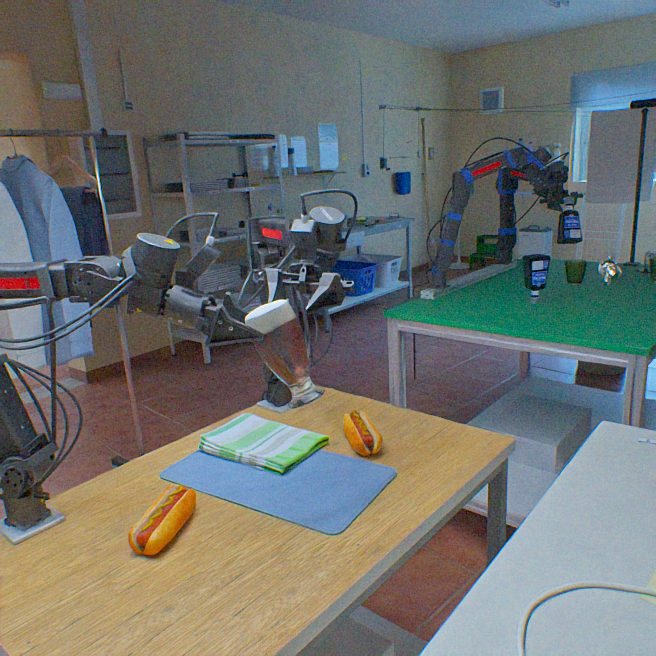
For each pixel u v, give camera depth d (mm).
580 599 786
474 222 7978
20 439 945
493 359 4274
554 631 736
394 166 6965
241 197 5162
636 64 6146
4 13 3515
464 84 7612
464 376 3976
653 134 4953
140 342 4550
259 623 762
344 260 6074
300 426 1331
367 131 6463
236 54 4914
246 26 4958
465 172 2243
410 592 2021
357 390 3838
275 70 5281
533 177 2254
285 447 1198
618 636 723
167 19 4369
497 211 7700
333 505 1009
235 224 5149
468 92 7599
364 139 6440
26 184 2020
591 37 6429
